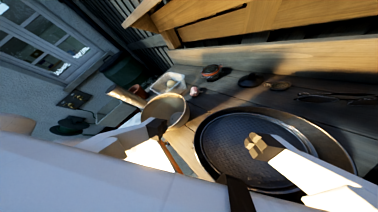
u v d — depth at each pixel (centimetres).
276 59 25.1
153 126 5.8
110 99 153.1
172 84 45.1
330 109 19.7
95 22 95.0
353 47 16.3
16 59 93.3
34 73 102.2
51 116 123.6
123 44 118.3
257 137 5.6
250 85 29.4
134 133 5.4
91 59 122.4
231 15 28.7
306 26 23.4
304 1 19.5
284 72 26.9
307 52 20.3
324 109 20.1
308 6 19.7
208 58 40.2
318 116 20.0
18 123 21.6
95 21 94.6
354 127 17.1
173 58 58.7
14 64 94.2
